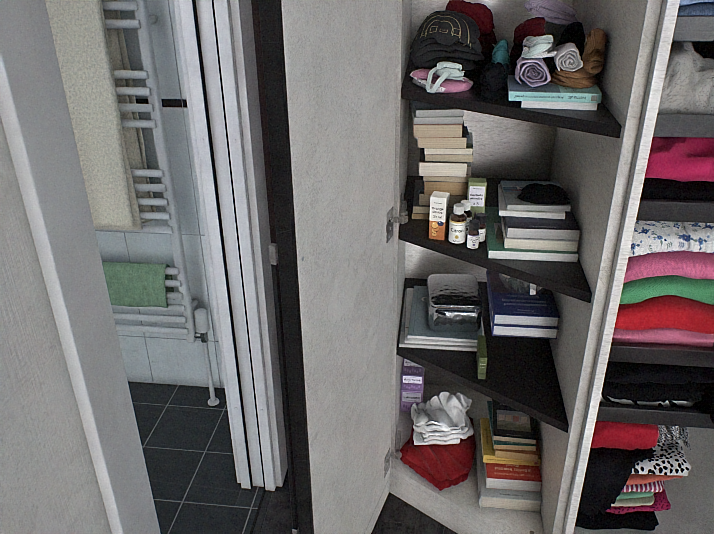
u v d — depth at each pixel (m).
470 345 1.694
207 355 2.194
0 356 0.667
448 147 1.517
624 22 1.144
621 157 1.132
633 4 1.095
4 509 0.684
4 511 0.684
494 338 1.736
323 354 1.215
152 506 1.017
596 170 1.297
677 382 1.436
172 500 1.914
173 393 2.343
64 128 0.731
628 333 1.436
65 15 1.668
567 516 1.498
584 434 1.375
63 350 0.780
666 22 0.997
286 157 0.950
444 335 1.710
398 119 1.409
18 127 0.653
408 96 1.393
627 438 1.591
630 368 1.458
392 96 1.360
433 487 1.810
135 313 2.255
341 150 1.141
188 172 1.986
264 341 1.712
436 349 1.697
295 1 0.898
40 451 0.744
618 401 1.523
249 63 1.422
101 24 1.670
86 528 0.854
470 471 1.859
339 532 1.492
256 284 1.630
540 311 1.584
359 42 1.142
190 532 1.812
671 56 1.185
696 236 1.293
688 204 1.247
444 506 1.788
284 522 1.837
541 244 1.408
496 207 1.617
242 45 1.368
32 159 0.676
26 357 0.710
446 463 1.859
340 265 1.226
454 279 1.790
